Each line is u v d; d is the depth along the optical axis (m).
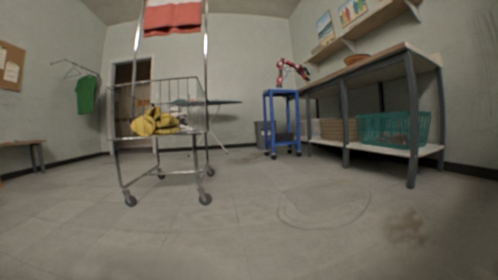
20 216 0.350
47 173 1.167
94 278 0.256
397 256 0.312
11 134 0.801
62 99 1.677
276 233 0.560
